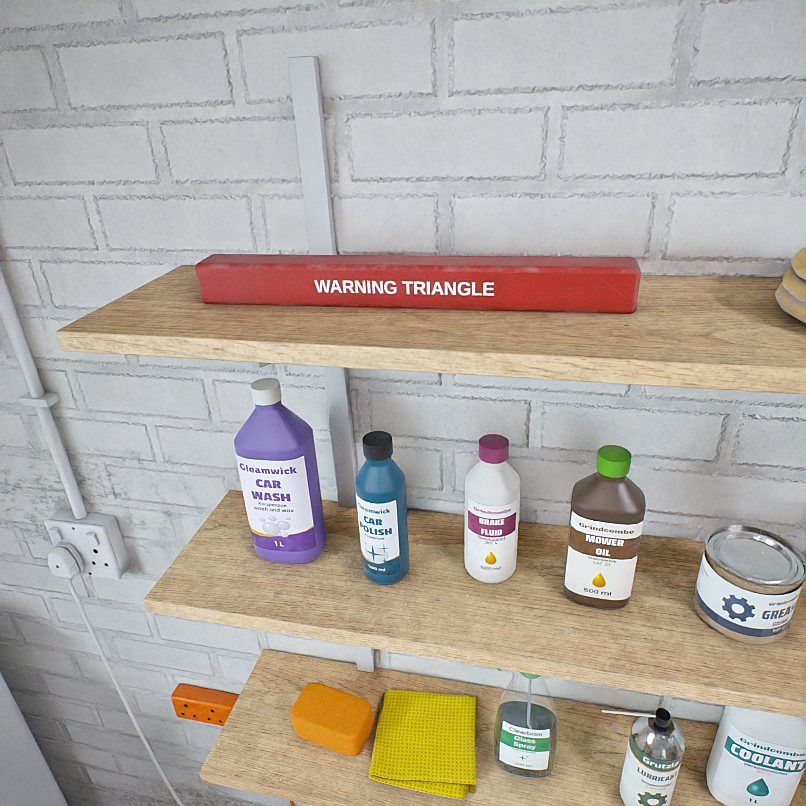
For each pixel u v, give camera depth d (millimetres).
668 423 767
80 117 755
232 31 670
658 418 767
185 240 800
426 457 873
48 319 911
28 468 1072
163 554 1097
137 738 1416
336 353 551
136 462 1006
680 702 981
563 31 602
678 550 815
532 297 587
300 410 884
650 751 798
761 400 727
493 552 749
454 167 684
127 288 854
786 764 797
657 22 582
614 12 586
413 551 836
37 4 704
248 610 756
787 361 478
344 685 1072
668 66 596
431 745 958
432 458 871
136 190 783
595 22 593
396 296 613
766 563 676
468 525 753
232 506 942
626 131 630
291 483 758
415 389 826
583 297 578
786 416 729
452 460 865
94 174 786
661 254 677
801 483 764
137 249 822
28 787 1343
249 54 677
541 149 655
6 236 859
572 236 689
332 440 876
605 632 703
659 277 675
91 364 932
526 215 690
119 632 1238
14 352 956
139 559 1119
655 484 810
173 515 1045
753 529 722
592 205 670
